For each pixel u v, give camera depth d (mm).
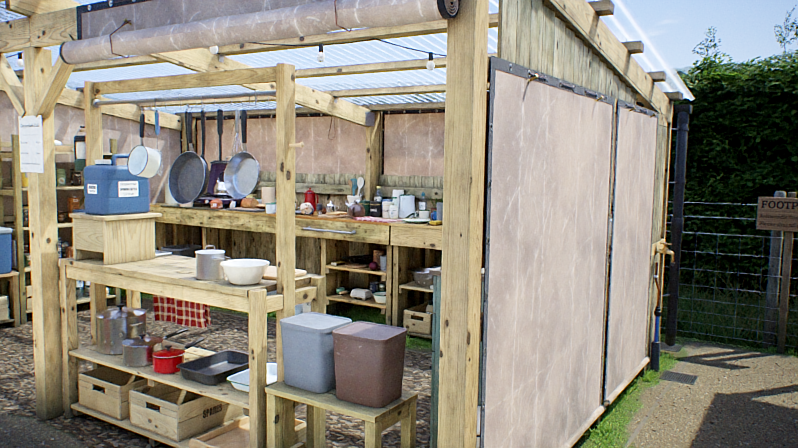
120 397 3196
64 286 3348
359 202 5520
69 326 3377
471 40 1921
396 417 2483
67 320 3366
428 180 5500
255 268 2698
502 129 2106
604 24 2984
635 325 3877
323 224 5295
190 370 2923
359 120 5469
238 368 3007
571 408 2917
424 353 4677
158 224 6608
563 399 2815
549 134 2465
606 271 3256
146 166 3048
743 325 5235
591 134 2910
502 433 2269
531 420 2503
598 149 3016
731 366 4492
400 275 5027
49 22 3103
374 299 5319
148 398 3071
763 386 4091
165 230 6899
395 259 4995
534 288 2439
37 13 3206
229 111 6518
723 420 3523
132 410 3147
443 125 5425
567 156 2653
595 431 3340
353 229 5133
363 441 3192
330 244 5412
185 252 6489
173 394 3365
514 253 2256
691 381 4158
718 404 3768
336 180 6032
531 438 2514
